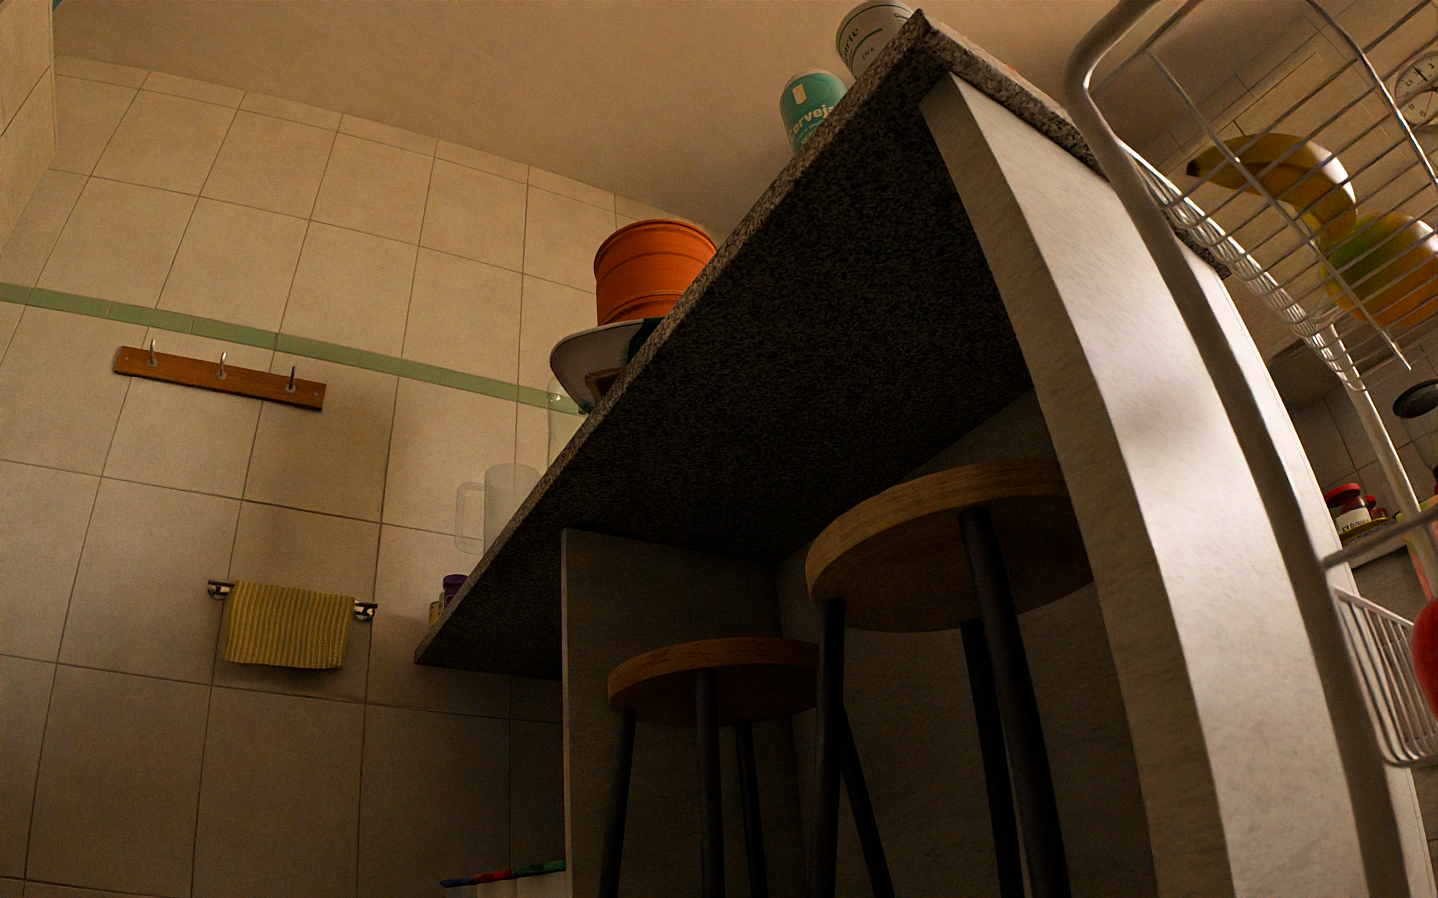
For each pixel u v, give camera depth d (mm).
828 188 592
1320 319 538
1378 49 1479
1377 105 1506
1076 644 740
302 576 1591
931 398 854
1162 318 475
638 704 891
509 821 1586
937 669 910
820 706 601
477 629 1452
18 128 1356
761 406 865
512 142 2317
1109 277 451
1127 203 344
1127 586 339
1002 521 515
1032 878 378
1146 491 347
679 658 792
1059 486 487
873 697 1001
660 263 1400
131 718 1329
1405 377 1487
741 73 2112
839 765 584
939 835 859
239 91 2017
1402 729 1068
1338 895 312
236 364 1700
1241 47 1834
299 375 1763
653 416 876
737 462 969
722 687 844
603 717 1015
